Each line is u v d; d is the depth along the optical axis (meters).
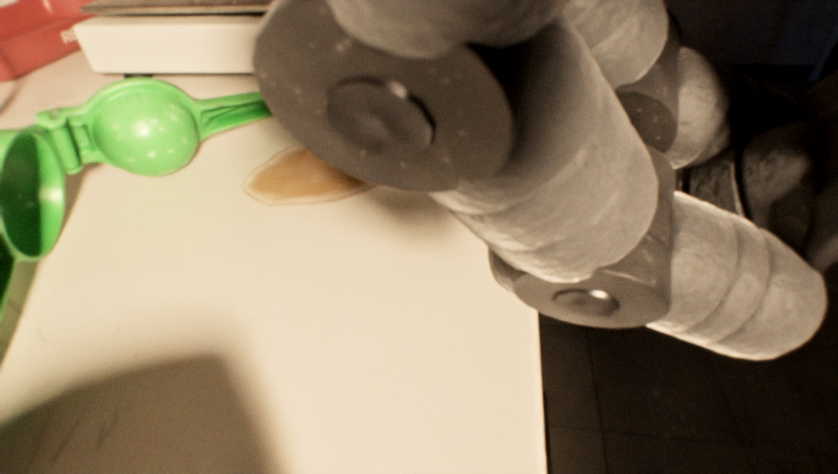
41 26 0.551
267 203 0.259
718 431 1.049
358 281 0.210
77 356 0.183
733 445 1.025
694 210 0.064
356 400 0.164
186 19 0.374
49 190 0.242
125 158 0.248
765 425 1.056
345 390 0.167
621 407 1.102
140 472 0.148
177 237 0.239
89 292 0.211
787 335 0.065
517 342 0.181
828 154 0.064
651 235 0.060
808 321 0.065
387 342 0.183
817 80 2.493
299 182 0.274
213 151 0.308
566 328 1.287
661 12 0.067
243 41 0.365
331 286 0.208
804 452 1.008
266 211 0.254
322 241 0.232
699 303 0.063
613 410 1.097
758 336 0.065
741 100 0.075
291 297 0.204
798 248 0.066
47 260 0.229
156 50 0.377
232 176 0.283
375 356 0.178
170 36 0.368
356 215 0.248
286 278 0.213
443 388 0.166
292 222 0.245
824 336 1.235
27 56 0.428
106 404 0.167
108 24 0.371
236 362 0.178
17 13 0.540
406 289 0.205
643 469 0.992
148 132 0.244
